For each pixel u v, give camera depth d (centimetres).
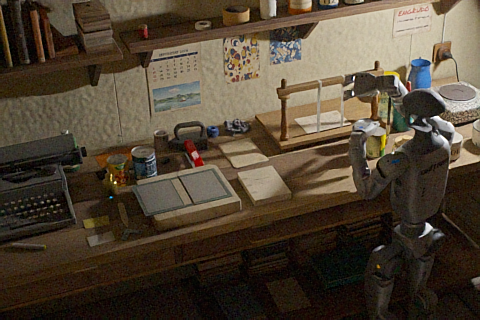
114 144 320.3
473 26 357.4
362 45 340.6
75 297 350.0
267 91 334.5
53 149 287.9
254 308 332.5
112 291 355.8
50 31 268.3
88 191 290.8
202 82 320.9
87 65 299.9
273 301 340.3
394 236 288.5
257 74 328.6
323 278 341.5
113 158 290.9
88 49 274.7
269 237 282.3
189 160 306.2
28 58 268.5
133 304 335.9
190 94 321.6
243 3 310.9
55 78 297.8
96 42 274.5
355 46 339.6
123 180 291.2
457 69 366.1
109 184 284.6
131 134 320.9
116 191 287.7
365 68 347.0
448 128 276.0
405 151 265.3
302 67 335.0
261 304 338.9
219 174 289.0
